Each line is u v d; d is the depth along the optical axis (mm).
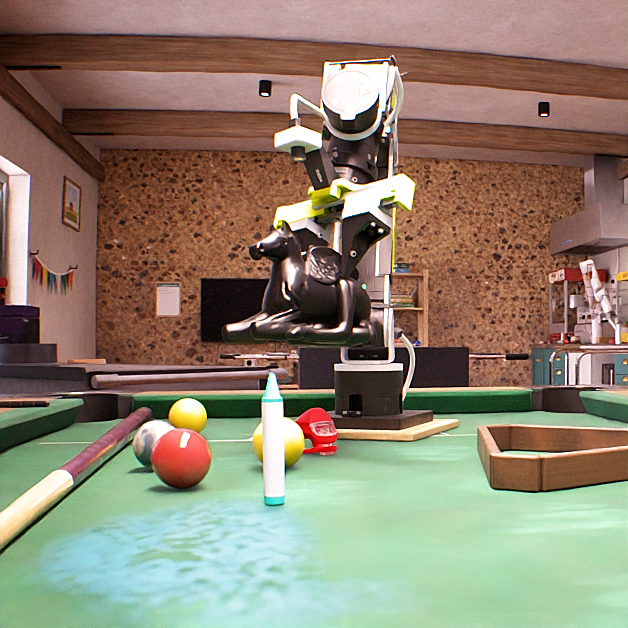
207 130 6215
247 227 7655
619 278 6644
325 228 910
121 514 552
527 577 425
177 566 423
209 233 7539
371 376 1094
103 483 675
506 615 363
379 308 1103
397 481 727
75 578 390
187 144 7262
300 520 555
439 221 8238
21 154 4928
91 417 1316
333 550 475
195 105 6055
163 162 7377
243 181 7630
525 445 939
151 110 6100
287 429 767
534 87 5373
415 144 7638
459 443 1015
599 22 4663
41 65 4388
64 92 5453
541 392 1525
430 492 674
